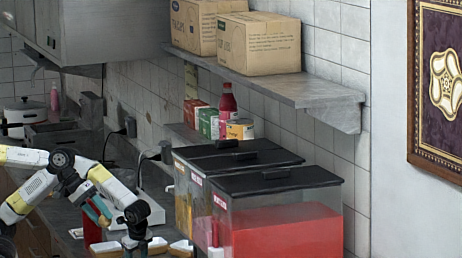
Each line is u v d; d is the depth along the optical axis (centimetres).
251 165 368.3
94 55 464.0
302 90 353.5
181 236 485.9
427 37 307.0
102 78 649.3
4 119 668.0
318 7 372.5
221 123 425.7
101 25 462.5
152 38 471.0
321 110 345.1
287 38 380.3
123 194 415.1
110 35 464.6
